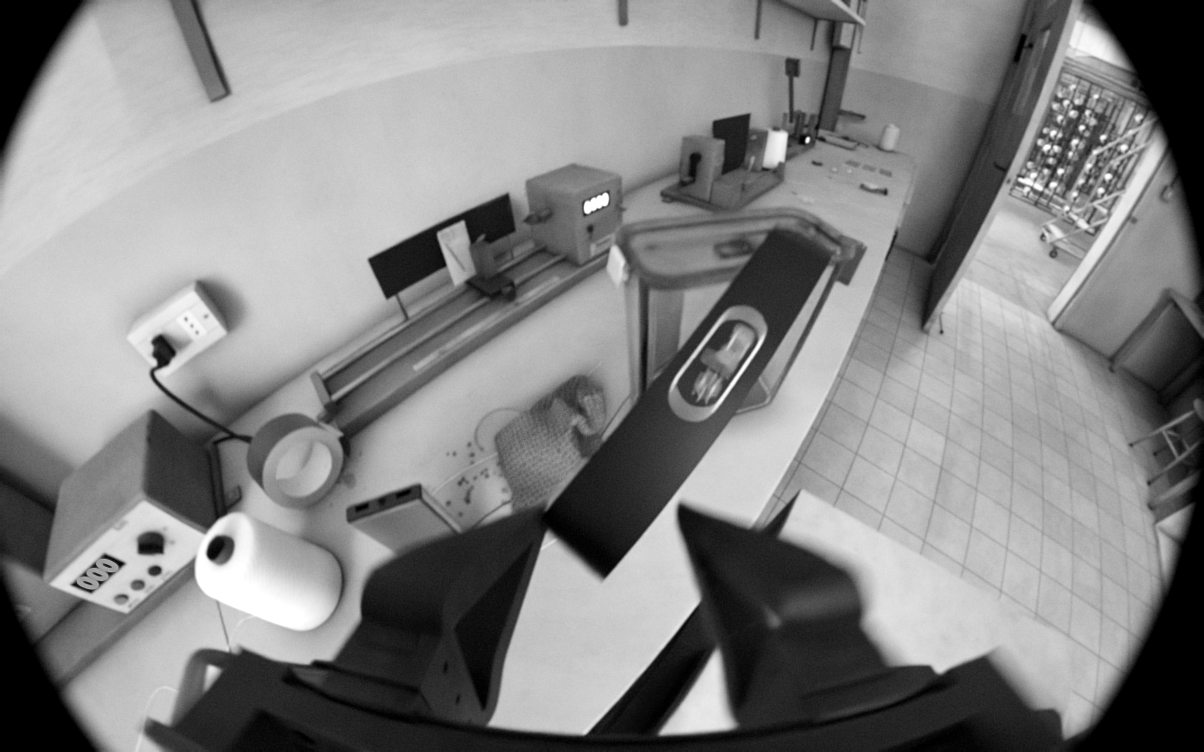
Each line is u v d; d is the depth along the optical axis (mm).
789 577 61
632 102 846
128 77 205
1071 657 194
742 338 125
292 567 265
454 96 545
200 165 325
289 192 436
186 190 325
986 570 894
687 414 118
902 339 1767
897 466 1259
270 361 526
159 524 265
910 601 306
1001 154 1241
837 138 1486
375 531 259
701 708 274
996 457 1191
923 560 334
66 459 284
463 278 606
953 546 989
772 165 1108
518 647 293
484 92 578
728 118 842
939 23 1380
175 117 272
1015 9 991
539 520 124
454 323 589
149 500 252
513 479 405
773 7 1045
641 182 1041
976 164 1703
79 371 281
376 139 494
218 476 415
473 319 592
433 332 547
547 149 749
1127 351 1252
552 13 568
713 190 854
